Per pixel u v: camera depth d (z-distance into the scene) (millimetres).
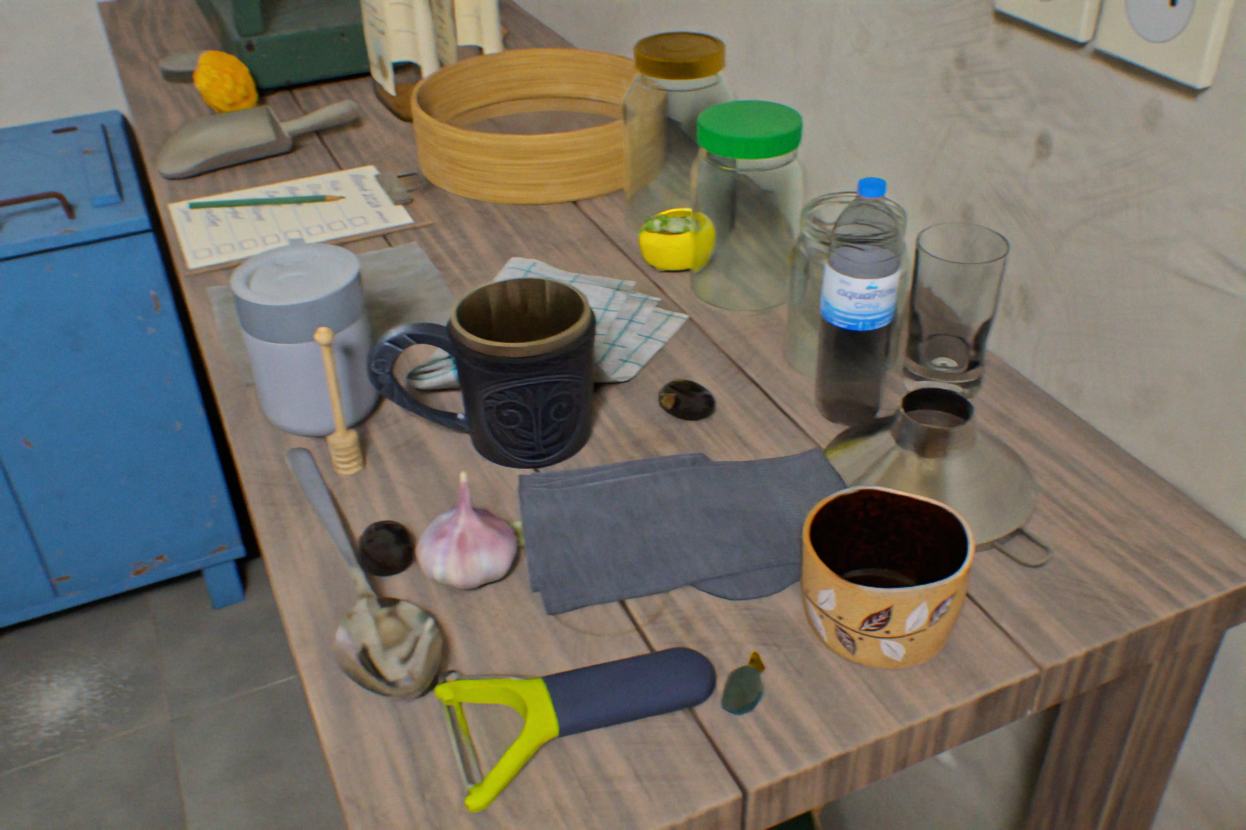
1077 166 778
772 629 668
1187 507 747
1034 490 752
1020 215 841
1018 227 846
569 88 1330
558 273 1009
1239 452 716
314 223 1104
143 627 1880
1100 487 765
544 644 664
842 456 769
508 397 756
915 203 952
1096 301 794
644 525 725
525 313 818
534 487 755
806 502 748
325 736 614
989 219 873
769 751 599
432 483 786
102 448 1669
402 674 642
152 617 1900
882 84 951
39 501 1671
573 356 753
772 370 888
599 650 659
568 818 569
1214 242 693
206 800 1606
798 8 1035
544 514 734
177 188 1192
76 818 1587
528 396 755
